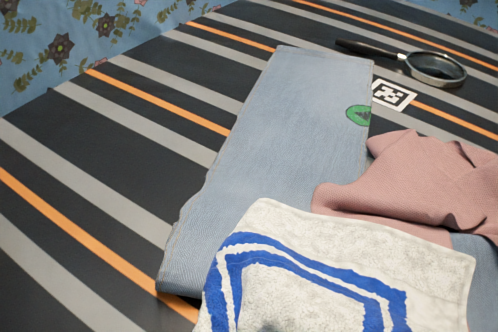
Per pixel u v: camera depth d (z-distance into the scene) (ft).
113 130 1.912
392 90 2.198
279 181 1.696
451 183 1.616
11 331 1.216
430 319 1.223
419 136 1.935
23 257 1.416
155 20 2.498
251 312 1.130
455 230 1.545
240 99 2.096
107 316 1.279
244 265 1.253
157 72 2.261
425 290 1.294
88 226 1.525
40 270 1.383
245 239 1.300
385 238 1.367
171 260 1.307
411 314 1.218
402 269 1.310
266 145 1.845
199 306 1.317
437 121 2.023
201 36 2.561
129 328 1.254
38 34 1.960
